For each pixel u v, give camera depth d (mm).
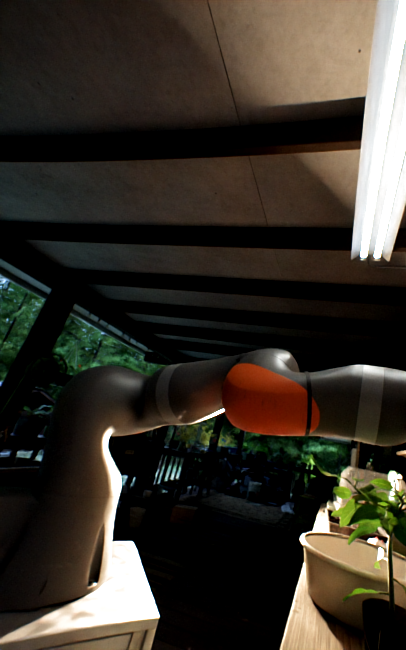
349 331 2809
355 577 489
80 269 2949
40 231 2293
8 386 2710
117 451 3017
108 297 3494
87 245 2504
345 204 1609
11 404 2712
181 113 1329
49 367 2881
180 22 1058
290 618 474
